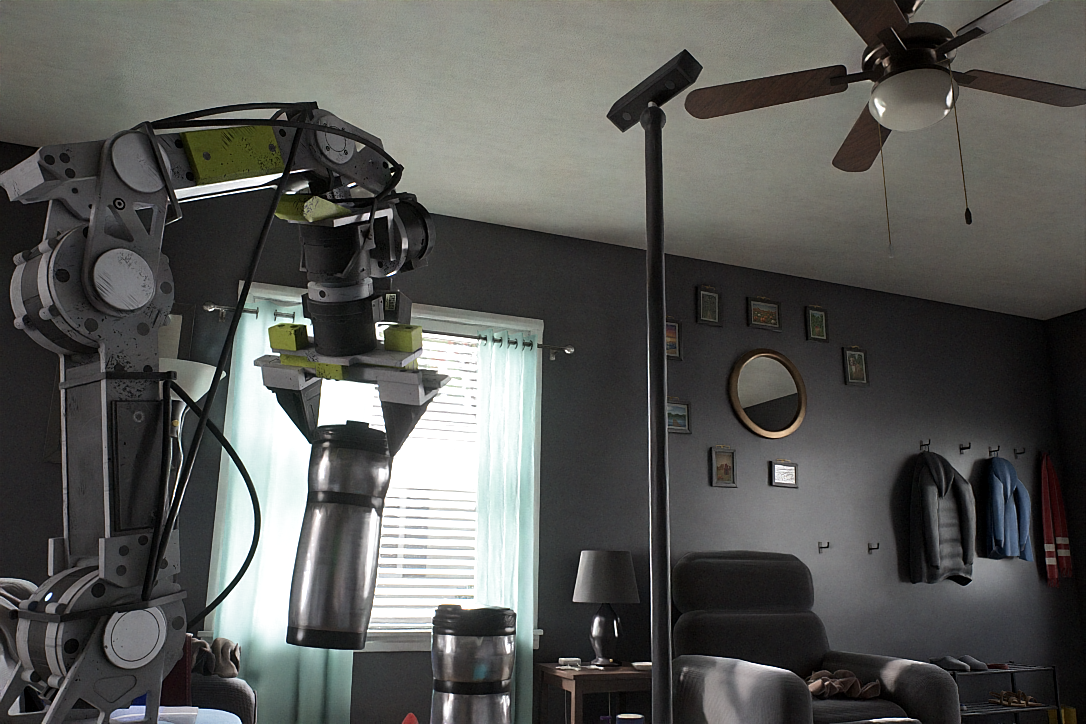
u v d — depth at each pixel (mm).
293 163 683
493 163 3515
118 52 2771
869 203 3822
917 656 4522
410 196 795
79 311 526
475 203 3903
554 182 3678
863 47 2685
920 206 3840
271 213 648
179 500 551
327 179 720
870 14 2149
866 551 4544
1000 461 4953
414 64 2827
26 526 3115
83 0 2510
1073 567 5116
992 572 4855
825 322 4759
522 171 3581
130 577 524
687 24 2593
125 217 552
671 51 2731
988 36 2609
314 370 790
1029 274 4672
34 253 544
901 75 2262
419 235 802
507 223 4124
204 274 3560
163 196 576
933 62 2308
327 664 3362
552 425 4011
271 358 817
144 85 2965
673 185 3686
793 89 2496
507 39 2685
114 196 547
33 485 3153
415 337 765
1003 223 4003
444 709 747
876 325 4926
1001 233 4120
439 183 3706
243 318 3527
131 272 548
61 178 530
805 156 3403
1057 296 5028
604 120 3162
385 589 3602
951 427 4977
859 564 4508
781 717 2943
